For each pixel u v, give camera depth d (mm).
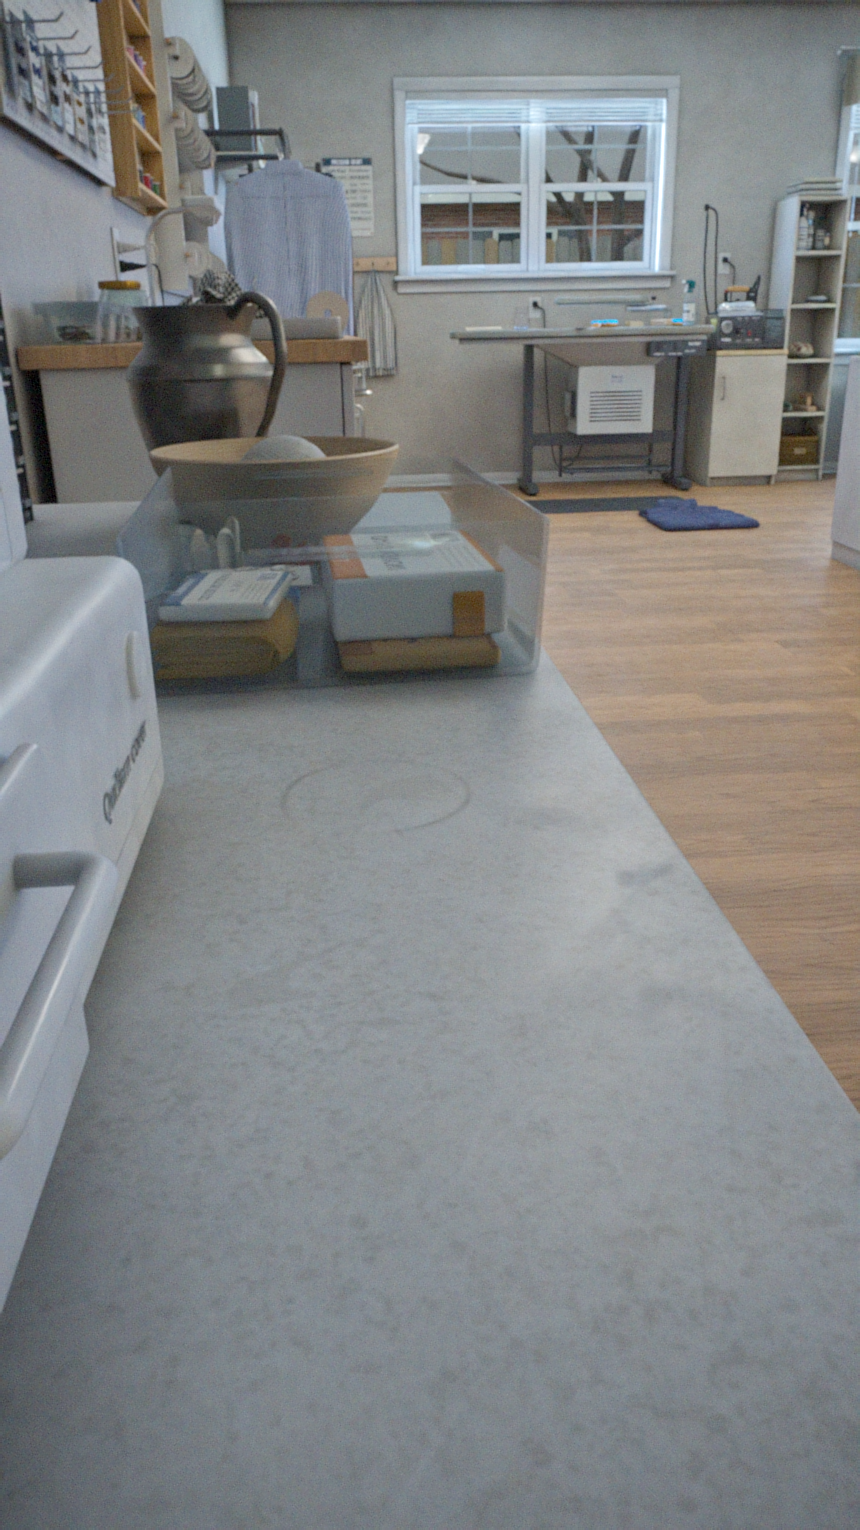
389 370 6668
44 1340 205
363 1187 240
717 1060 278
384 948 332
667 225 6526
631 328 6109
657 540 5046
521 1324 206
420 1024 296
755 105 6349
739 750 2550
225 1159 249
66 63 1987
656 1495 175
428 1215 232
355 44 6079
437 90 6185
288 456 894
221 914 354
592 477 7026
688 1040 286
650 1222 229
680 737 2638
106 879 201
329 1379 196
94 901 193
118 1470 181
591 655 3310
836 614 3708
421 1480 178
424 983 314
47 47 1851
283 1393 194
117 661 346
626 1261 219
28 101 1652
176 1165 247
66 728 279
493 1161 246
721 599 3944
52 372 1690
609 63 6212
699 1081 271
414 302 6579
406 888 368
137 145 2775
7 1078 146
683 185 6469
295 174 4235
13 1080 146
